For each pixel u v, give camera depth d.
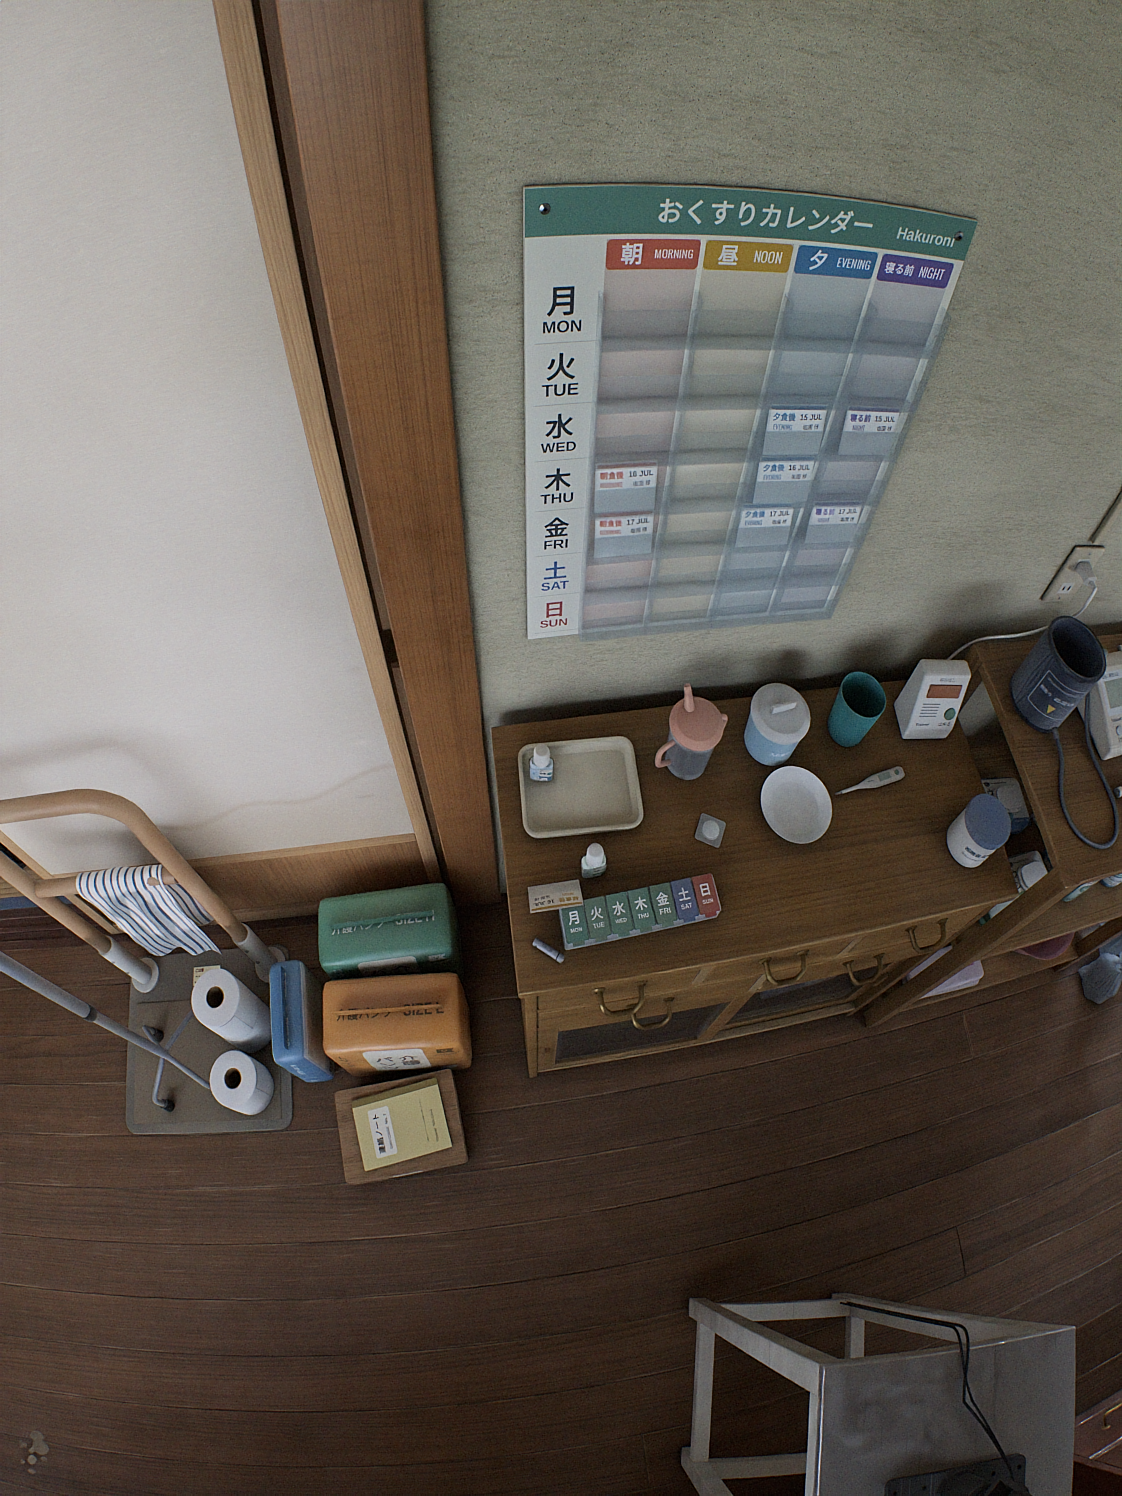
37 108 0.427
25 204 0.488
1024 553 1.078
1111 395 0.815
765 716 1.135
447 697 1.164
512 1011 1.769
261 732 1.202
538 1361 1.419
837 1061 1.718
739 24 0.475
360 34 0.441
